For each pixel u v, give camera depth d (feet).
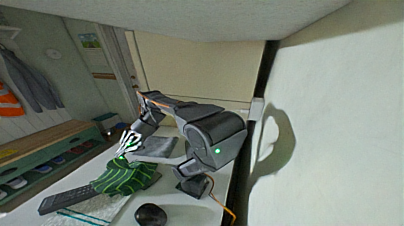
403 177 0.194
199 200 1.390
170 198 1.410
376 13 0.305
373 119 0.258
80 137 5.154
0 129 4.125
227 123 0.643
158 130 2.661
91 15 0.523
